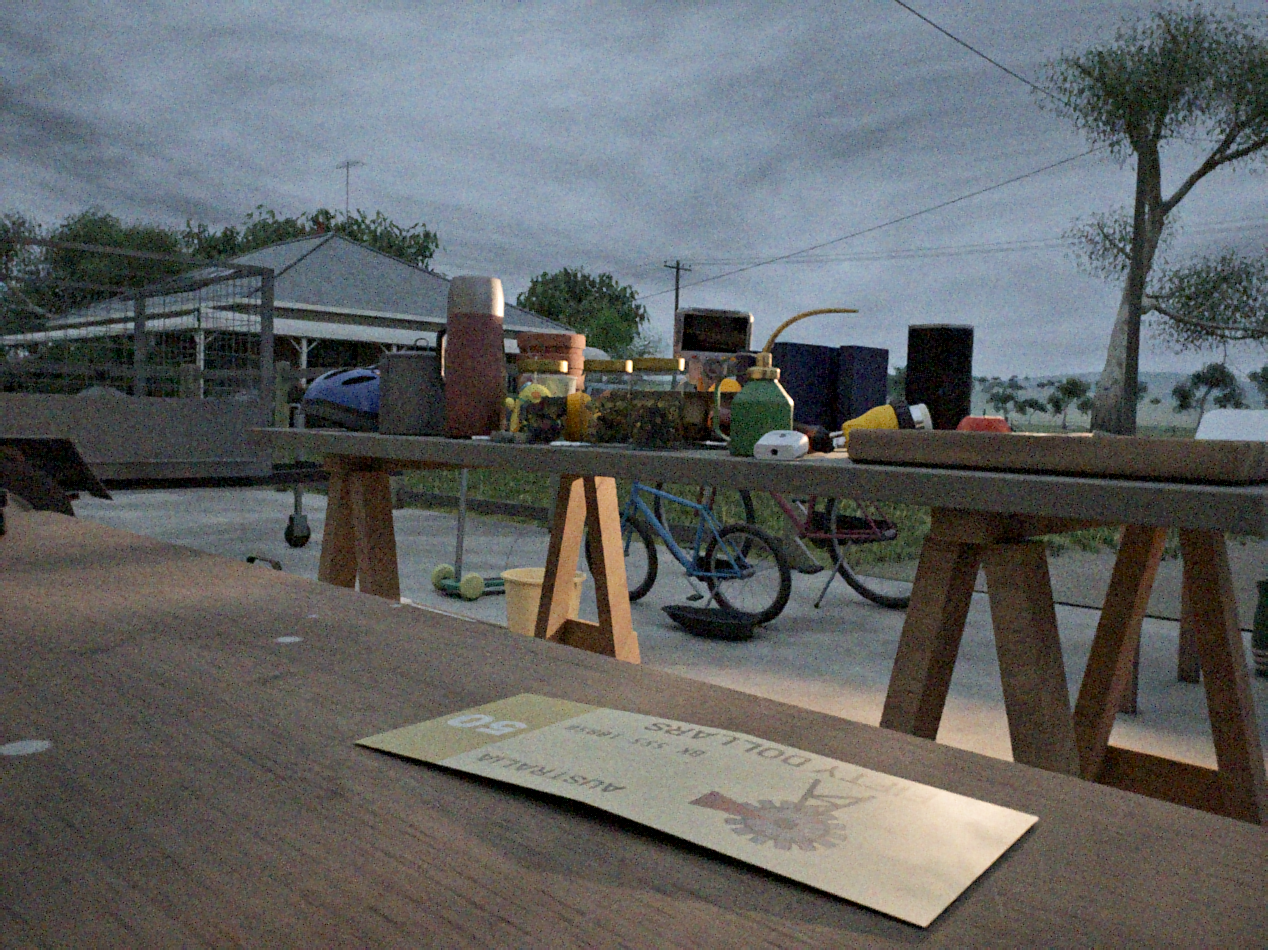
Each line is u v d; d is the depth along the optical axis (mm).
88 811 222
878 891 192
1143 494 917
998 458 1083
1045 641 1066
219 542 6181
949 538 1079
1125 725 2911
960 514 1070
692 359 2093
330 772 250
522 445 1515
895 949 174
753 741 271
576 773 244
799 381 1842
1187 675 3433
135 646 373
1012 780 259
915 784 248
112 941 169
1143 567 1529
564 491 2413
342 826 218
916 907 187
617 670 358
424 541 6513
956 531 1073
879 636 4026
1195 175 35384
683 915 184
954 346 1604
